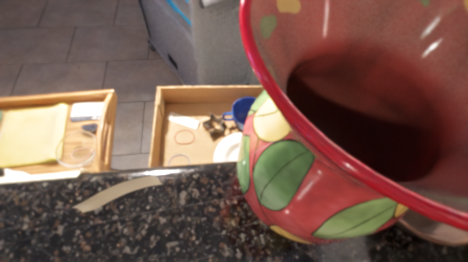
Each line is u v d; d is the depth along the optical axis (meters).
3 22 1.697
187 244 0.275
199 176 0.313
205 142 0.637
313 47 0.172
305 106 0.279
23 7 1.781
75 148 0.590
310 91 0.254
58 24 1.717
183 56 1.192
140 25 1.757
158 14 1.186
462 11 0.148
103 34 1.694
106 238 0.274
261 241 0.281
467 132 0.139
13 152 0.582
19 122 0.619
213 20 0.915
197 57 1.011
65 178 0.307
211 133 0.639
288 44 0.151
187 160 0.611
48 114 0.632
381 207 0.142
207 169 0.320
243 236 0.282
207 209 0.294
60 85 1.472
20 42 1.618
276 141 0.157
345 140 0.285
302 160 0.142
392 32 0.169
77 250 0.267
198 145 0.632
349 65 0.203
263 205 0.198
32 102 0.647
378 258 0.279
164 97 0.663
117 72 1.542
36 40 1.634
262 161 0.173
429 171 0.140
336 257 0.277
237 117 0.660
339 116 0.273
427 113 0.173
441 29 0.156
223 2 0.879
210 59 1.075
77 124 0.635
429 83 0.166
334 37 0.173
